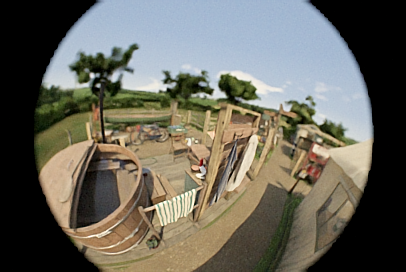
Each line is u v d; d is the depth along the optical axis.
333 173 0.528
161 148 3.570
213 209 1.567
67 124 2.588
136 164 1.321
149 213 1.041
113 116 3.836
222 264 0.541
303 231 0.462
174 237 0.918
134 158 1.317
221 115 0.763
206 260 0.612
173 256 0.611
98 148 1.199
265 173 2.909
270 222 1.174
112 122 3.565
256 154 4.426
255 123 1.320
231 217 1.401
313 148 2.053
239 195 1.966
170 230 1.019
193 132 6.260
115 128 4.453
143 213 0.500
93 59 5.497
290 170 3.127
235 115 0.951
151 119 4.876
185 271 0.410
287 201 1.620
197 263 0.557
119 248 0.330
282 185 2.262
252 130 1.169
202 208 1.105
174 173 2.425
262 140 3.826
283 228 0.946
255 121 1.317
